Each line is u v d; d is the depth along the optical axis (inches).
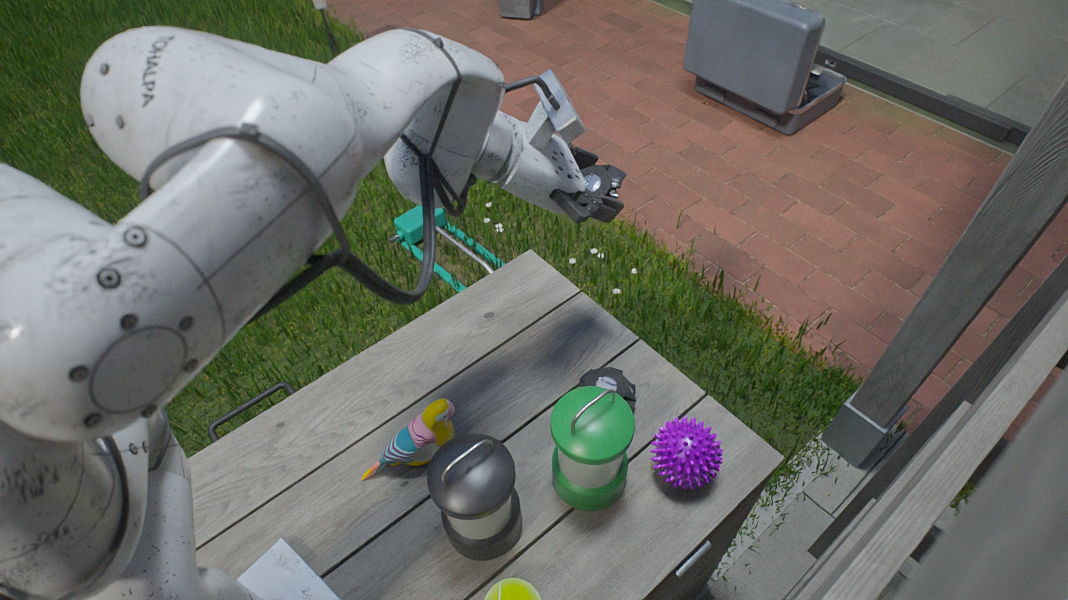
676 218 74.13
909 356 42.41
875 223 72.23
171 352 9.85
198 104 10.41
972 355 59.55
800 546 48.34
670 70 96.80
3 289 8.35
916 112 86.87
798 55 72.46
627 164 81.40
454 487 24.51
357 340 63.78
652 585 27.67
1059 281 23.56
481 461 25.15
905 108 87.70
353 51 16.98
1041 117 29.10
